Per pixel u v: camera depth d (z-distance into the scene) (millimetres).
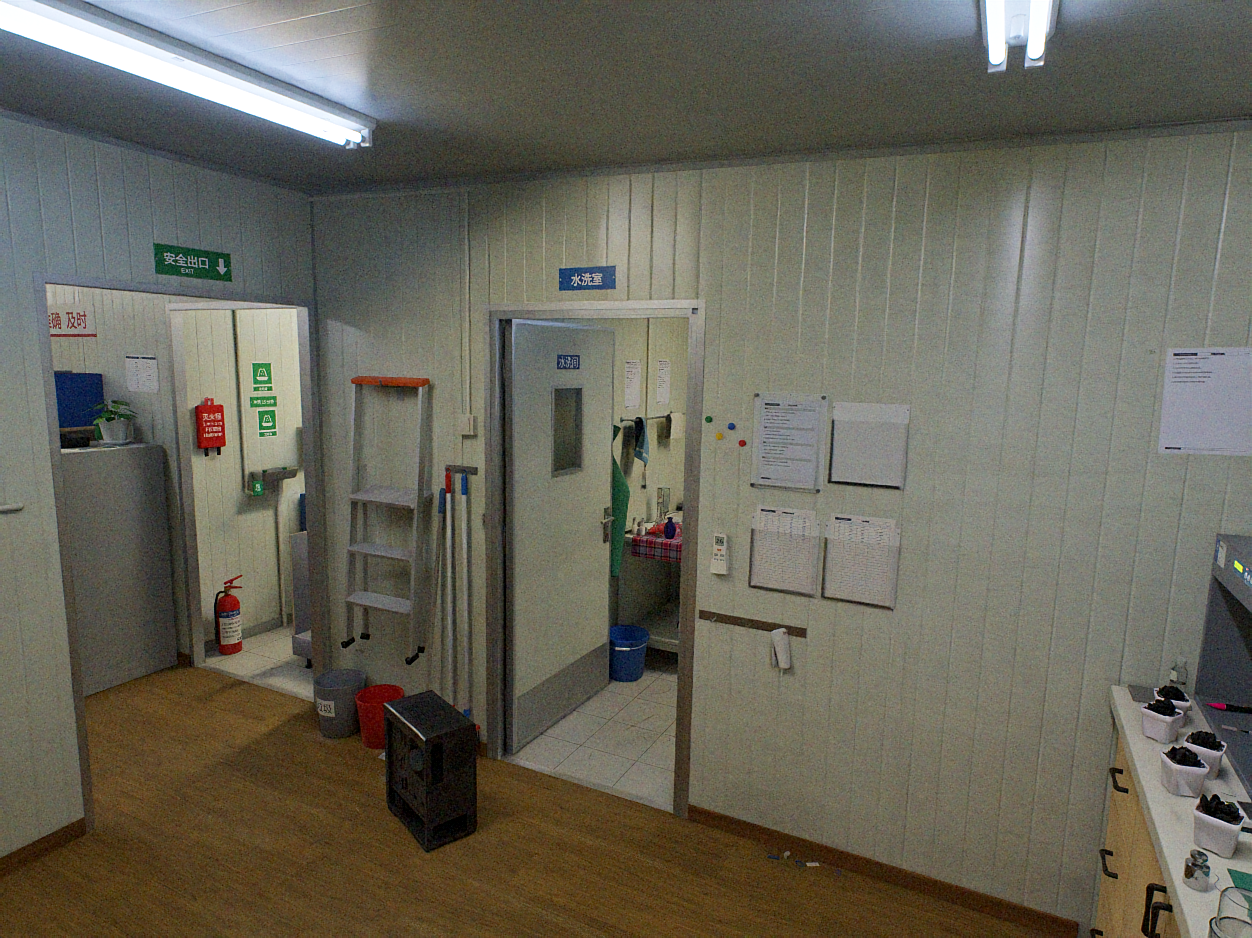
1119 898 2031
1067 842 2448
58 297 4624
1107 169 2176
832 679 2732
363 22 1668
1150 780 1773
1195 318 2128
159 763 3423
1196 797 1701
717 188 2695
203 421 4504
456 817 3030
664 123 2289
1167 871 1476
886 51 1688
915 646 2585
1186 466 2180
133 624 4262
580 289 2993
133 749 3540
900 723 2641
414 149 2748
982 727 2521
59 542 2747
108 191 2795
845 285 2539
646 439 4606
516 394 3315
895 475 2540
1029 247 2286
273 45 1828
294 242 3522
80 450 3997
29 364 2618
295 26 1709
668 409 5176
